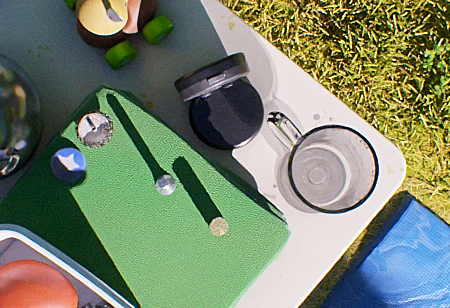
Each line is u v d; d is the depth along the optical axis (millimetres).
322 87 840
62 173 736
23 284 675
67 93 841
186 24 845
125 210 736
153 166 740
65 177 736
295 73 841
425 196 1569
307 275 825
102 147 742
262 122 827
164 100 839
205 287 734
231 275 735
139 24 816
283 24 1585
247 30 845
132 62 843
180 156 741
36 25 846
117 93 747
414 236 1551
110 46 831
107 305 717
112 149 742
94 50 844
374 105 1583
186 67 842
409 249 1549
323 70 1572
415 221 1555
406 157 1575
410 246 1549
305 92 839
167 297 732
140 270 733
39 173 742
